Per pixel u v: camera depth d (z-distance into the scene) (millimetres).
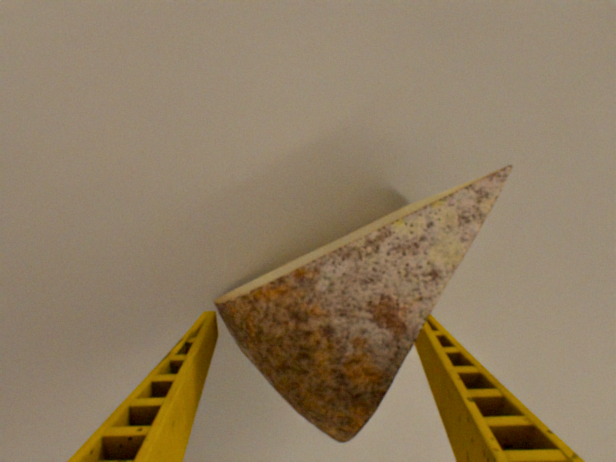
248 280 221
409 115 245
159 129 220
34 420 199
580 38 270
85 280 208
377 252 133
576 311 253
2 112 208
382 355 131
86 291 208
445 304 239
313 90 237
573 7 271
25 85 211
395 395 229
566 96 264
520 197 253
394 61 247
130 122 218
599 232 260
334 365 129
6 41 212
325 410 132
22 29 213
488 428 93
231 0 233
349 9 245
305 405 134
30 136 210
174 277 215
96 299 208
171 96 223
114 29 221
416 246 135
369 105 242
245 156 227
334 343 129
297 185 230
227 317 144
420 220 136
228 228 222
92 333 207
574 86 266
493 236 248
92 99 216
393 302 132
